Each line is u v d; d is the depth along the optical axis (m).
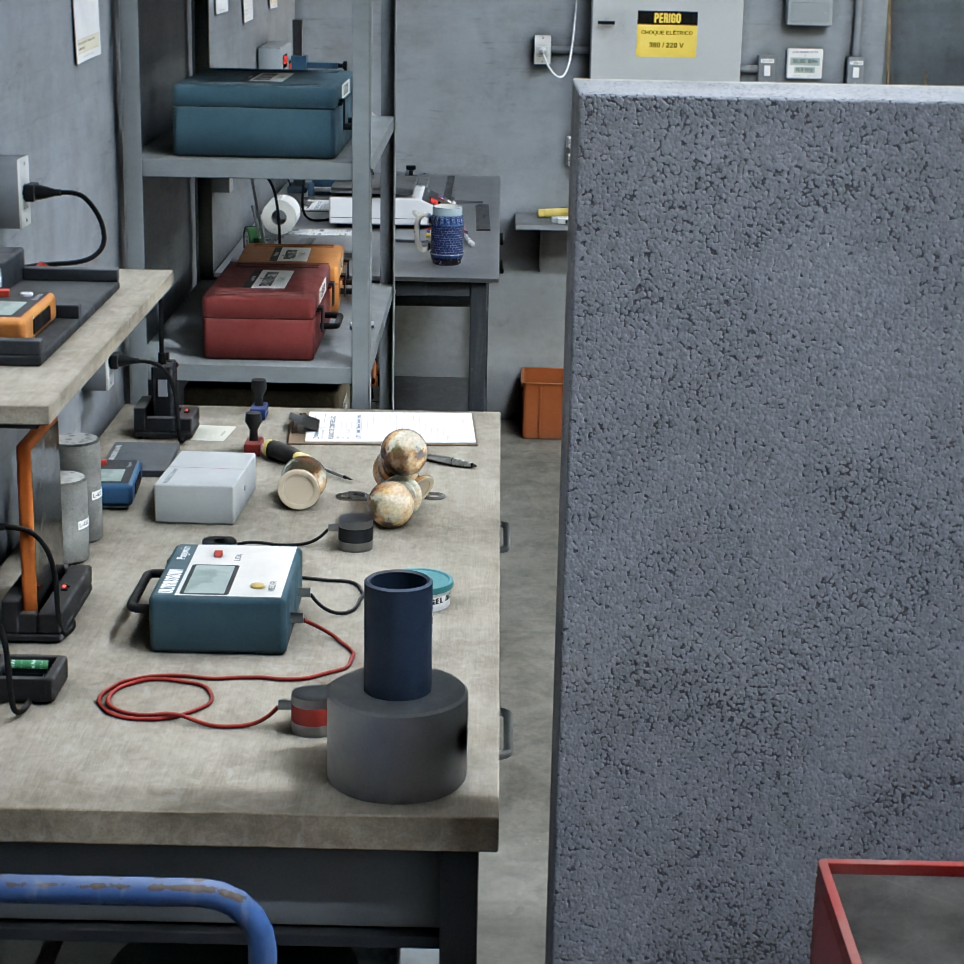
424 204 5.648
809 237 1.698
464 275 4.972
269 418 3.664
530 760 4.311
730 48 6.714
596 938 1.881
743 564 1.779
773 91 1.724
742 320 1.719
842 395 1.736
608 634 1.798
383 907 2.173
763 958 1.885
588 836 1.852
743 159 1.681
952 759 1.828
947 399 1.736
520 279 7.063
